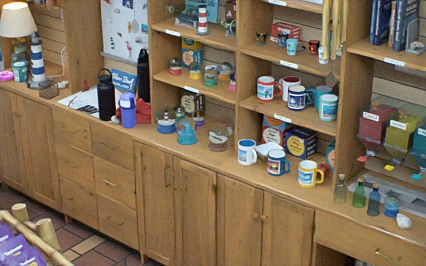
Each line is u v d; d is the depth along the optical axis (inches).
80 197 170.57
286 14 137.51
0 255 99.66
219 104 155.92
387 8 119.41
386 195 128.57
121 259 167.41
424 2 119.58
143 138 149.71
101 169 161.84
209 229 146.83
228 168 138.90
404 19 116.36
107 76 153.97
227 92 142.85
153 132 152.03
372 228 121.73
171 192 150.03
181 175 146.71
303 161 133.34
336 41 114.96
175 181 148.10
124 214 162.37
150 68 149.98
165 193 151.63
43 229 103.43
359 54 119.22
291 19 137.21
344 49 120.31
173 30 143.13
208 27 144.59
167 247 157.42
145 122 155.89
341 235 126.47
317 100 134.73
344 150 130.00
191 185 145.91
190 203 147.95
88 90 168.86
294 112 134.92
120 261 166.74
